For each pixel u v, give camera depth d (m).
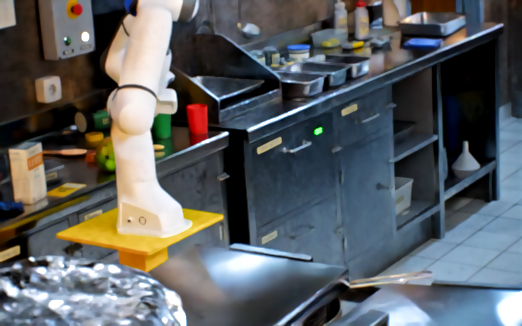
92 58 4.531
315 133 4.691
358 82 4.914
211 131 4.289
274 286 2.693
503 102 7.751
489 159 6.200
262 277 2.747
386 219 5.254
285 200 4.568
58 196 3.643
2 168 3.988
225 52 4.779
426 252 5.584
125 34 3.667
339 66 4.938
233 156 4.346
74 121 4.451
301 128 4.610
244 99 4.593
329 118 4.773
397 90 5.657
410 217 5.511
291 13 5.613
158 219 3.395
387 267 5.416
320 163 4.752
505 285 2.631
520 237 5.699
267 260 2.840
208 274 2.791
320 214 4.790
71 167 3.947
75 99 4.460
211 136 4.221
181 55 4.783
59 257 1.962
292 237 4.608
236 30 5.269
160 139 4.225
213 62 4.825
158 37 3.336
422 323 2.497
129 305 1.766
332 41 5.736
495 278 5.227
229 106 4.515
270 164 4.459
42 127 4.318
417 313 2.559
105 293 1.833
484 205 6.184
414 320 2.521
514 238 5.691
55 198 3.625
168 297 1.824
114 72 3.744
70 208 3.633
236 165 4.348
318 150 4.730
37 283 1.886
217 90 4.804
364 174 5.052
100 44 4.559
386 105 5.144
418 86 5.590
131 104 3.301
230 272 2.791
